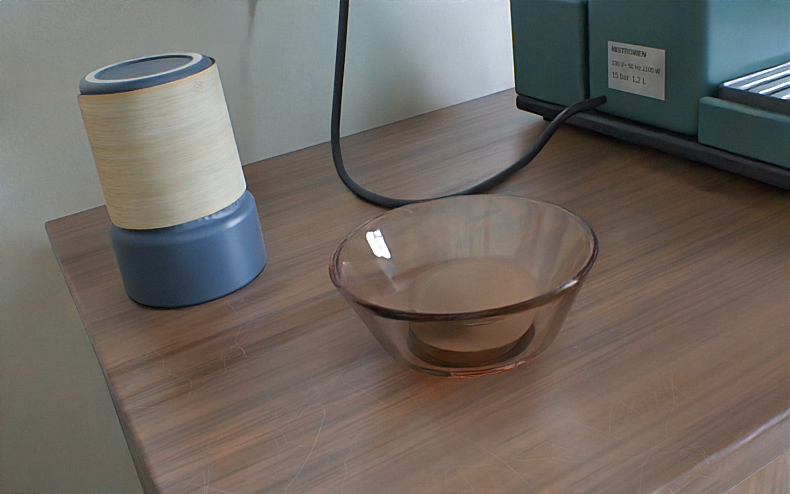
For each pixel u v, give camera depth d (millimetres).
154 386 358
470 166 563
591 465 279
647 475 271
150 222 404
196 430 325
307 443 308
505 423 305
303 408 329
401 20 686
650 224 444
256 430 320
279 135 662
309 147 648
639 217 454
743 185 476
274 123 656
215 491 290
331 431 313
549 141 590
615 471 275
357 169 586
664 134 516
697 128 493
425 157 592
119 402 351
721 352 329
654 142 521
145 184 395
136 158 390
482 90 751
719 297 367
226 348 379
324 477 290
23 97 556
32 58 552
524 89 627
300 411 327
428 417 314
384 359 354
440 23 706
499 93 724
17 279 592
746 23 482
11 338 602
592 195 490
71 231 542
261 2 621
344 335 377
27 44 547
